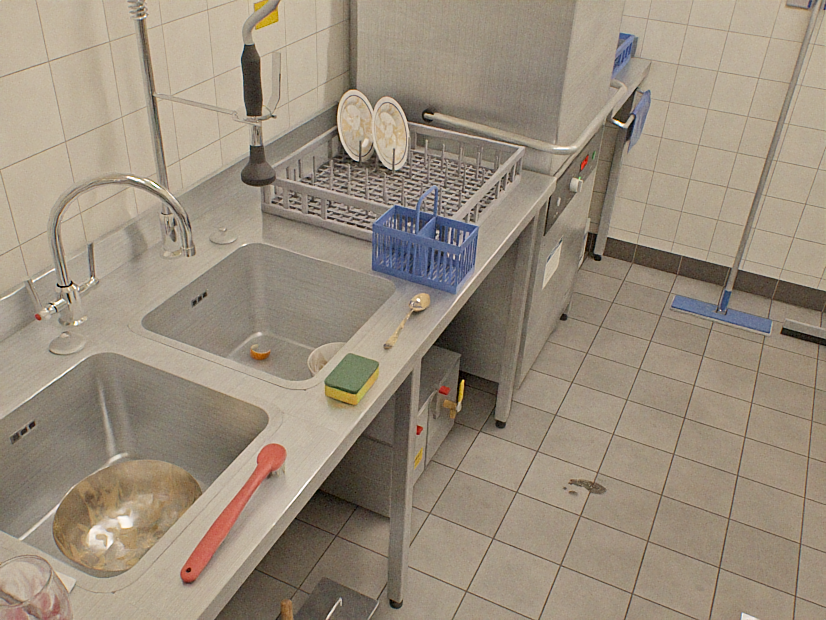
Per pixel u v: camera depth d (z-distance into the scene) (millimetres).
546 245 2410
